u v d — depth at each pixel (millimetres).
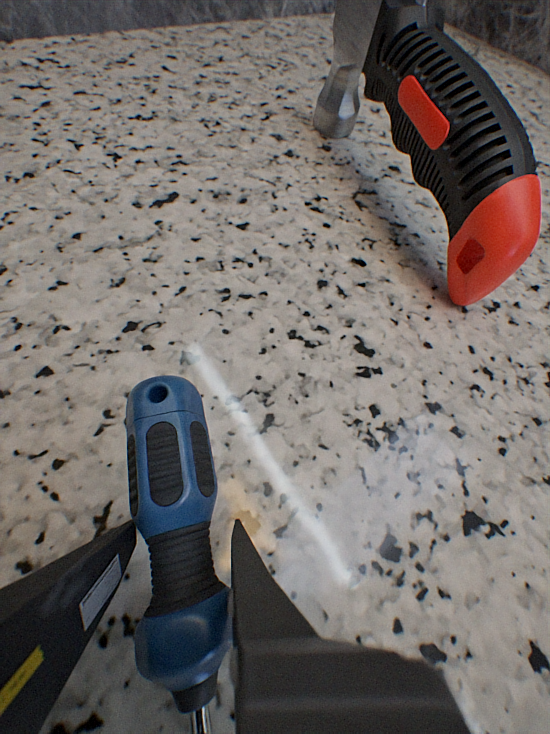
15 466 123
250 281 184
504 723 104
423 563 124
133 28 337
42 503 118
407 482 138
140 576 111
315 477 135
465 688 107
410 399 159
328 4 438
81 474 124
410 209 239
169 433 107
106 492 122
